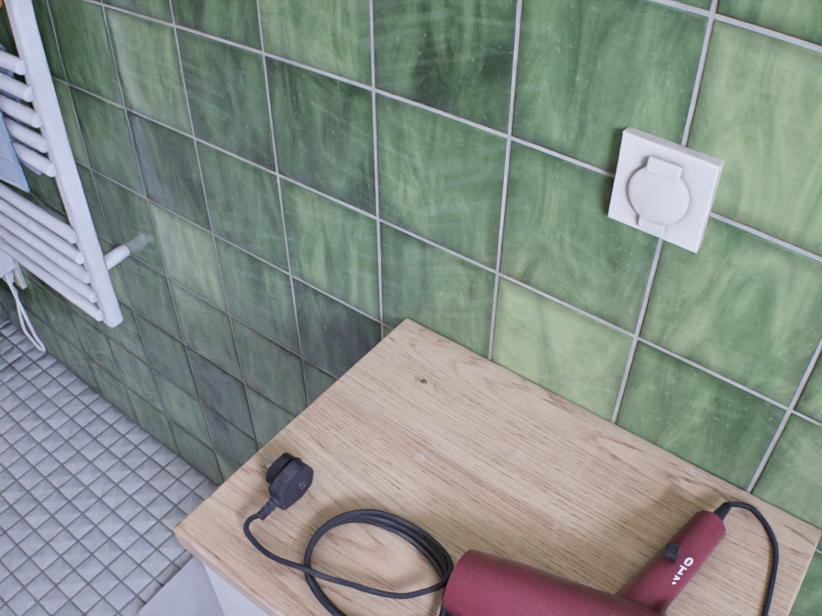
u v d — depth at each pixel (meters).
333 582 0.639
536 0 0.578
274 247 0.997
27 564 1.515
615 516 0.704
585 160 0.635
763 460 0.693
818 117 0.493
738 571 0.658
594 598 0.566
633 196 0.604
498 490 0.727
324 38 0.737
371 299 0.930
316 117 0.809
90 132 1.142
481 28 0.624
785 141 0.518
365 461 0.751
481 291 0.803
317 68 0.767
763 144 0.530
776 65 0.492
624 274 0.676
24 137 1.083
